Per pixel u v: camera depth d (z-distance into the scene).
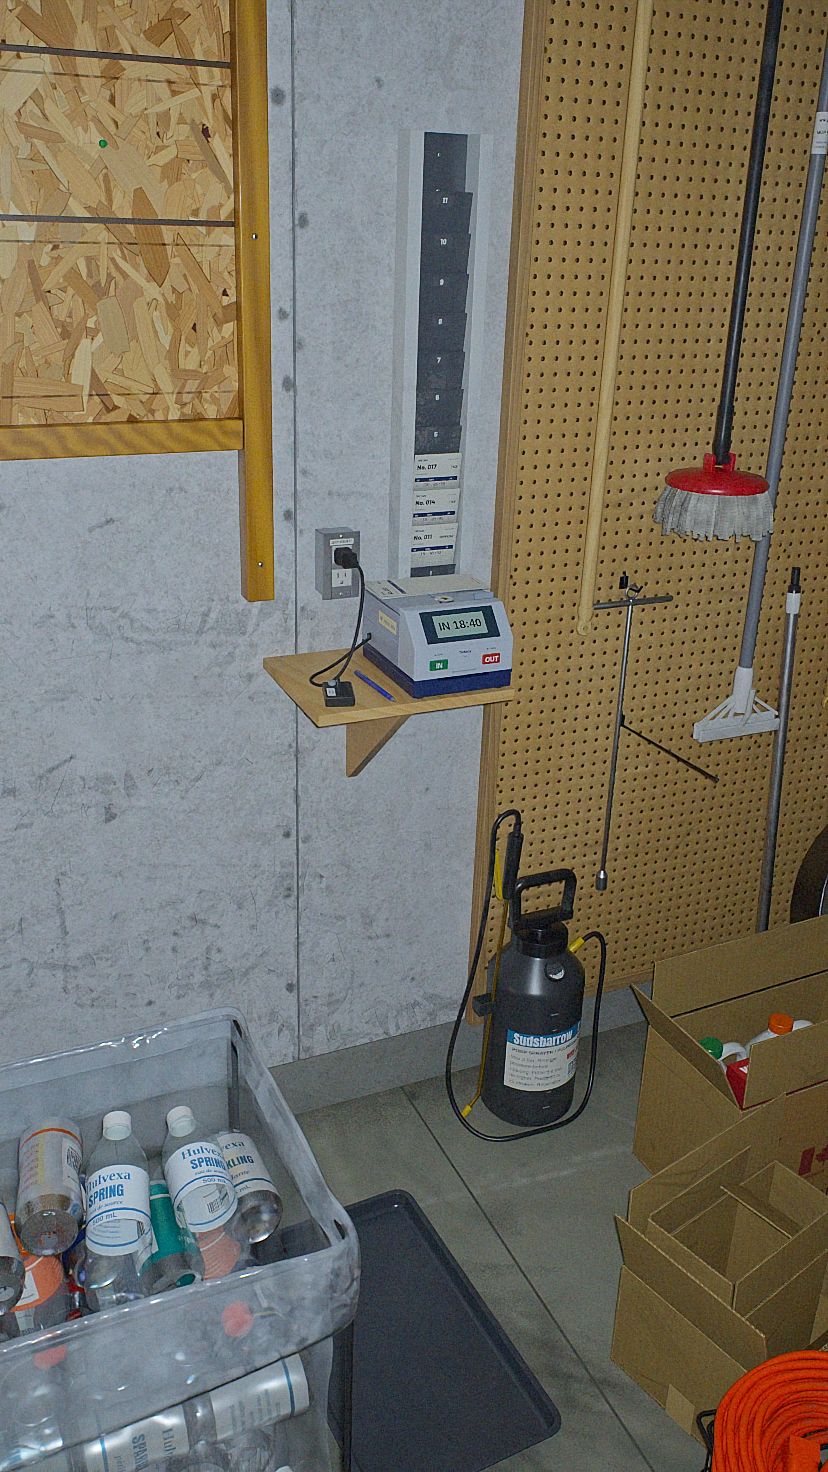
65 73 1.596
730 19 1.936
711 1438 1.618
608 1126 2.439
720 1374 1.743
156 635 1.949
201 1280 1.221
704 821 2.574
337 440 1.954
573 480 2.133
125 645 1.934
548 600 2.203
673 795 2.513
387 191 1.840
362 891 2.306
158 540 1.893
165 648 1.963
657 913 2.618
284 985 2.312
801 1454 1.536
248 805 2.134
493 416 2.052
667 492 2.114
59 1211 1.195
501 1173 2.310
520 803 2.351
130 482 1.842
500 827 2.352
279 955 2.281
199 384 1.816
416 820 2.297
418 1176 2.296
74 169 1.642
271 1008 2.319
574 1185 2.288
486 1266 2.106
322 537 1.965
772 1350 1.872
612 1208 2.239
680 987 2.257
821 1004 2.464
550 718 2.304
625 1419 1.847
